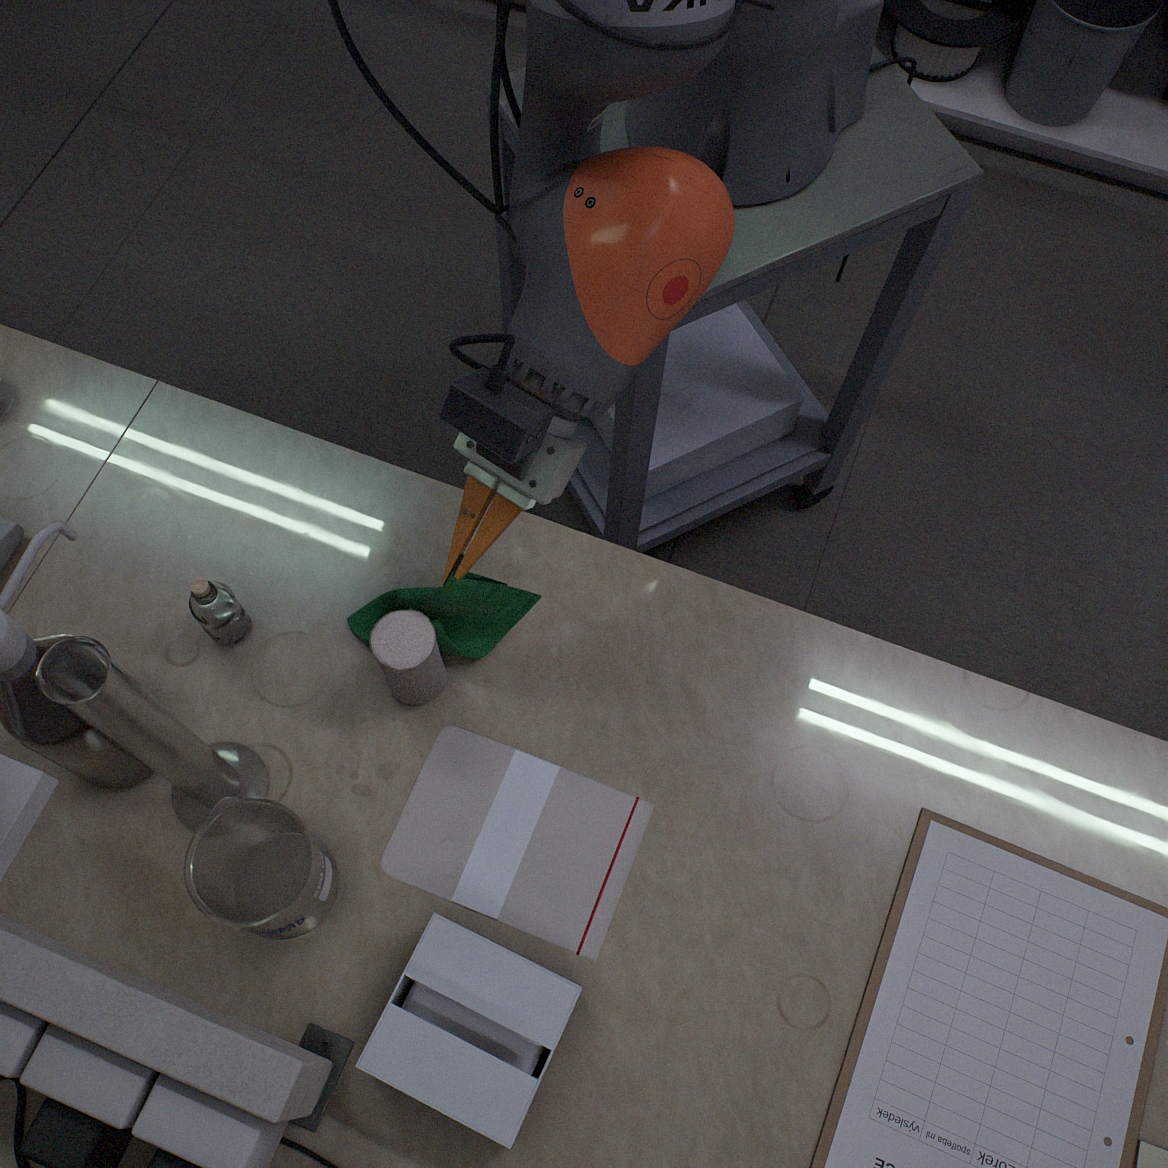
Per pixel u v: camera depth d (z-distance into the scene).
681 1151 0.859
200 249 2.206
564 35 0.684
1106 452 2.051
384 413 2.062
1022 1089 0.877
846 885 0.941
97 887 0.931
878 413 2.077
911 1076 0.880
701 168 0.782
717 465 1.768
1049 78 2.149
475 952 0.847
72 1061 0.737
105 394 1.123
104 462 1.093
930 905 0.932
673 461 1.672
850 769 0.981
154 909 0.925
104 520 1.067
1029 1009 0.901
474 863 0.943
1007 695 1.010
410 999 0.851
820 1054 0.888
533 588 1.045
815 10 1.070
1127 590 1.941
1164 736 1.837
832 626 1.034
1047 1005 0.902
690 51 0.688
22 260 2.189
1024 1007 0.901
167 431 1.107
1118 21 2.170
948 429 2.066
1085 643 1.900
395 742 0.985
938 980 0.908
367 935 0.919
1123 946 0.921
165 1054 0.725
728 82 1.112
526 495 0.891
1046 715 1.003
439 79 2.397
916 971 0.911
